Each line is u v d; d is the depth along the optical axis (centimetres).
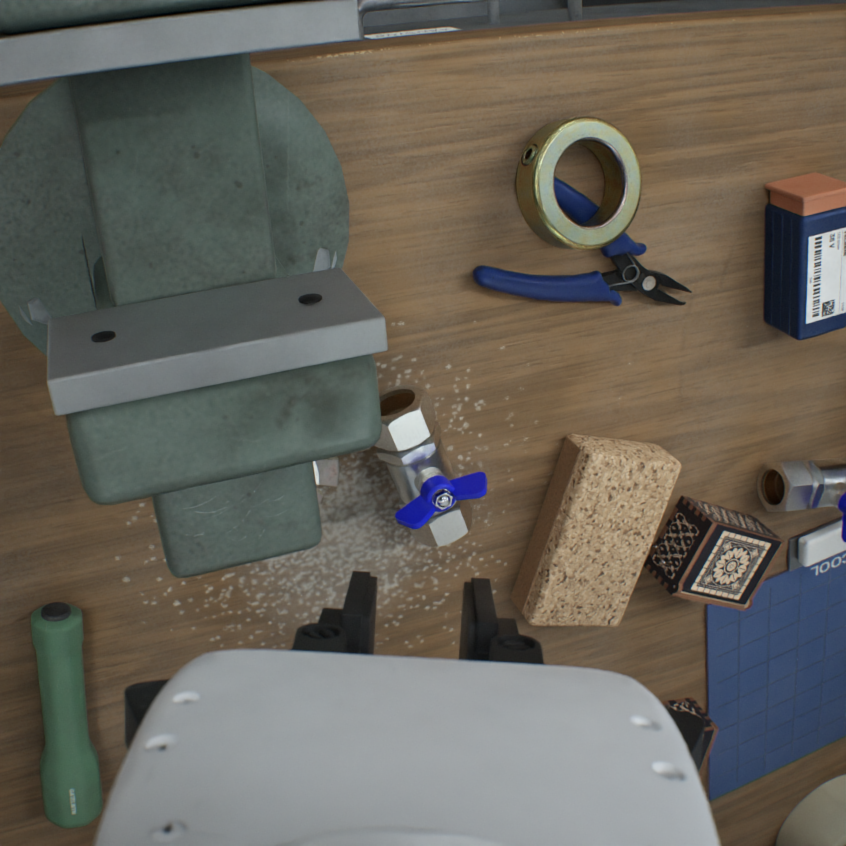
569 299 50.1
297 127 41.4
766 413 58.9
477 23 66.2
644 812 14.1
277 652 20.2
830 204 50.5
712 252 53.0
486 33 45.8
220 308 32.9
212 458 31.3
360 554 53.0
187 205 33.7
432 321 49.0
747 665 67.3
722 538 57.0
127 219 33.2
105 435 29.8
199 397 30.5
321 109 43.1
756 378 57.6
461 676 19.0
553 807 13.9
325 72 42.6
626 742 16.5
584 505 53.1
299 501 36.7
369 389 32.3
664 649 64.1
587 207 48.3
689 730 20.6
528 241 49.1
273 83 40.7
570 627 60.3
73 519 46.7
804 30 49.6
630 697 18.7
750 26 48.5
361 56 42.8
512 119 46.3
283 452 32.1
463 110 45.3
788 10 50.6
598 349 53.0
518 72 45.5
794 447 60.9
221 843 12.5
